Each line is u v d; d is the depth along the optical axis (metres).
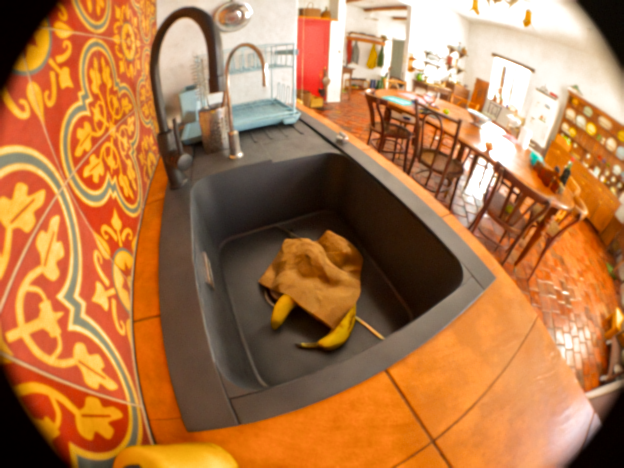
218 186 0.512
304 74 3.660
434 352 0.232
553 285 1.190
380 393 0.201
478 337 0.237
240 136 0.669
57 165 0.111
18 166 0.050
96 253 0.188
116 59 0.215
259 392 0.193
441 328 0.248
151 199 0.435
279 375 0.370
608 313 0.738
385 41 4.920
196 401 0.171
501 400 0.158
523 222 1.074
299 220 0.675
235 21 0.541
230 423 0.160
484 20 2.413
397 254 0.484
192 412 0.159
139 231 0.377
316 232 0.643
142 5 0.242
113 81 0.229
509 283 0.298
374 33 4.637
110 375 0.124
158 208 0.411
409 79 3.916
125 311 0.223
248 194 0.564
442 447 0.134
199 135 0.612
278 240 0.618
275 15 0.627
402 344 0.237
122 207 0.298
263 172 0.545
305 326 0.450
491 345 0.224
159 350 0.213
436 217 0.403
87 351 0.107
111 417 0.085
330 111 3.701
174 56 0.572
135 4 0.202
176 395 0.170
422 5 2.560
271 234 0.632
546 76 2.026
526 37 1.890
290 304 0.436
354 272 0.540
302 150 0.590
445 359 0.223
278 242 0.613
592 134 1.520
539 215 0.837
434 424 0.160
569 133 2.046
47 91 0.066
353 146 0.599
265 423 0.172
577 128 1.852
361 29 4.452
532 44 1.870
